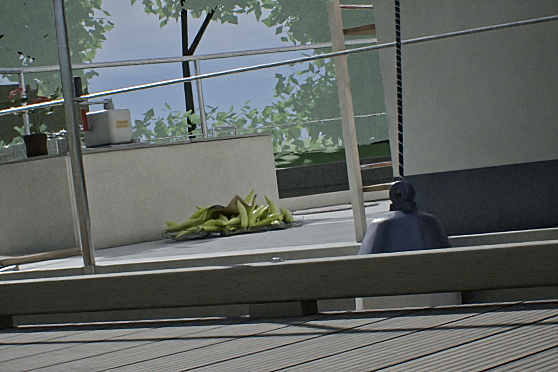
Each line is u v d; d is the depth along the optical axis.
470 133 3.871
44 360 2.220
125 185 6.104
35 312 2.782
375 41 7.657
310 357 1.896
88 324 2.730
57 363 2.161
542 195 3.762
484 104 3.839
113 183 6.057
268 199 6.106
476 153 3.865
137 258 4.897
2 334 2.728
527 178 3.783
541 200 3.765
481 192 3.866
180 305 2.570
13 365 2.200
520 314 2.069
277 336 2.176
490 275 2.209
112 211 6.041
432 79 3.924
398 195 2.692
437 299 2.602
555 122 3.724
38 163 5.974
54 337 2.558
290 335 2.168
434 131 3.934
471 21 3.840
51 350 2.351
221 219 5.916
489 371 1.593
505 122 3.808
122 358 2.131
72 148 3.286
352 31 4.262
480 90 3.843
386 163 4.396
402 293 2.304
